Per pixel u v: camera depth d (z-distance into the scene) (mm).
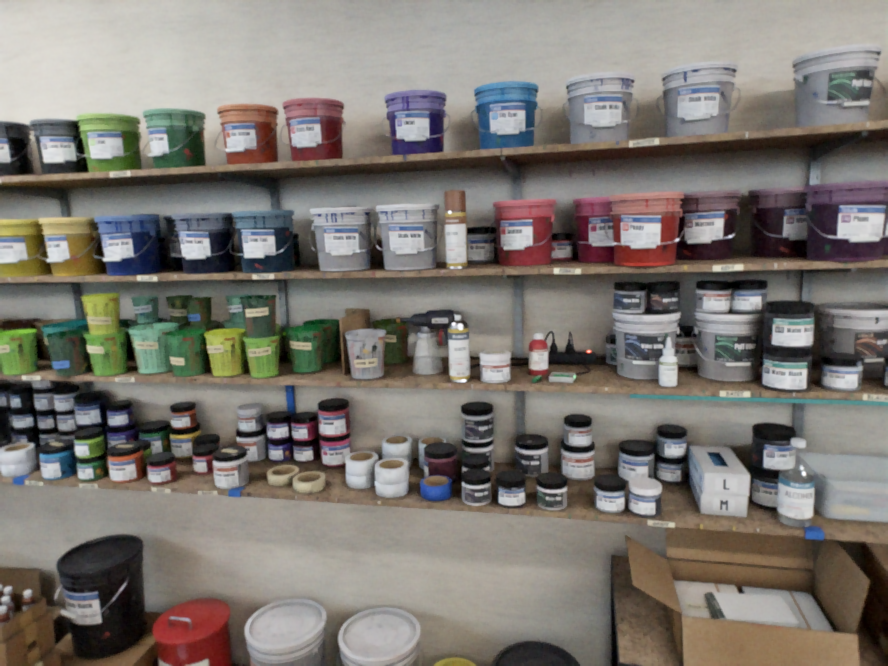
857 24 1921
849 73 1674
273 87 2355
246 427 2479
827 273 2050
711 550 2026
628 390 1858
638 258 1773
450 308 2348
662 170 2105
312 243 2427
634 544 2021
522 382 1956
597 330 2242
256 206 2452
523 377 2016
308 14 2280
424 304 2368
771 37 1974
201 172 2045
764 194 1871
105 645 2562
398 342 2263
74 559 2604
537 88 1942
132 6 2425
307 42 2298
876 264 1663
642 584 1810
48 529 2955
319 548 2652
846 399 1733
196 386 2651
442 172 2269
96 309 2223
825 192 1666
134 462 2351
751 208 1927
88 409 2633
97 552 2650
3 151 2302
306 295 2469
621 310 1955
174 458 2349
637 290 1932
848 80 1678
